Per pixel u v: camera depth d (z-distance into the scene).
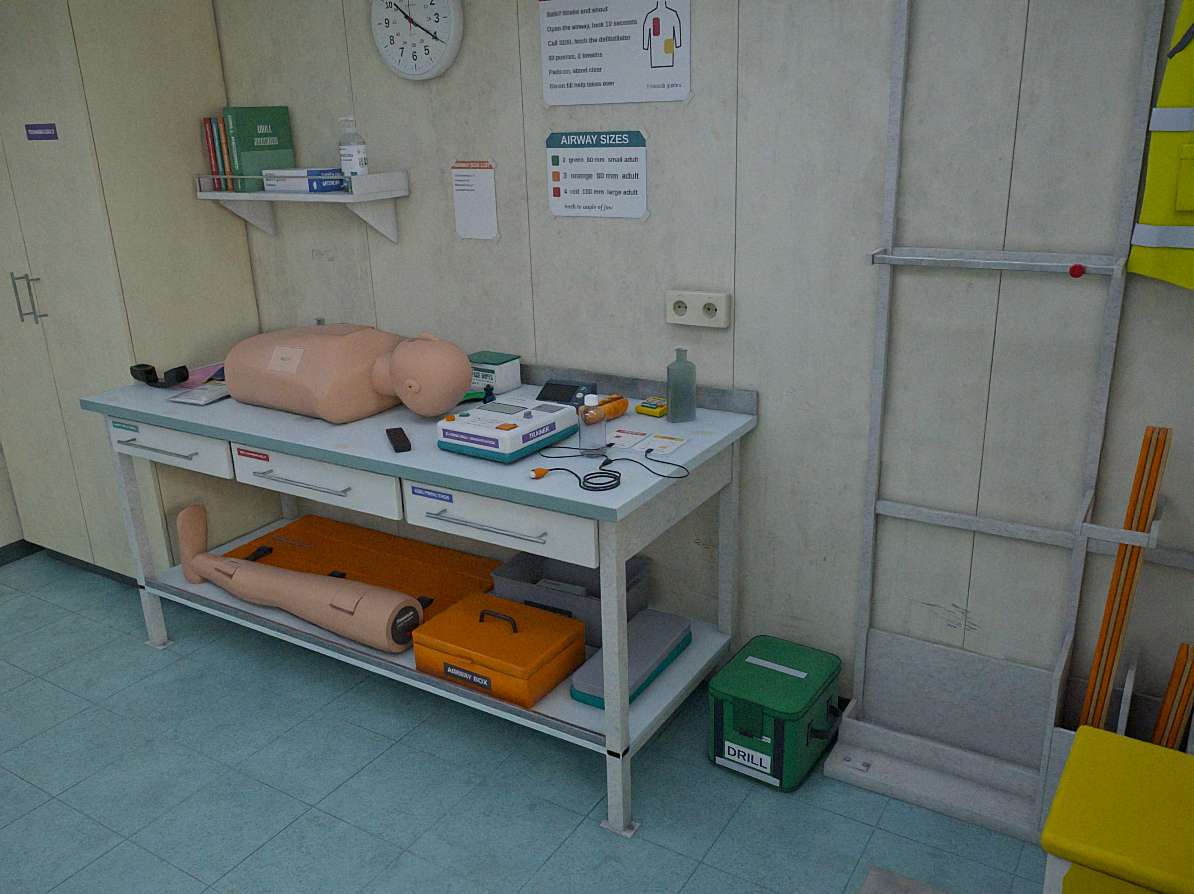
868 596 2.420
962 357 2.160
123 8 2.805
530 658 2.320
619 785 2.183
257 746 2.582
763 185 2.284
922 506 2.309
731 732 2.372
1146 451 1.871
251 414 2.610
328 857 2.184
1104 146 1.900
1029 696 2.291
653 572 2.790
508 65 2.552
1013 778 2.244
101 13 2.754
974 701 2.368
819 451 2.408
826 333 2.309
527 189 2.635
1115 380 2.011
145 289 2.991
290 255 3.197
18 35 2.802
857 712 2.534
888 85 2.076
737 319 2.420
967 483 2.237
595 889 2.068
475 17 2.563
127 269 2.932
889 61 2.061
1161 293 1.922
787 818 2.255
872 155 2.135
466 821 2.281
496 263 2.762
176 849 2.224
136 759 2.546
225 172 2.998
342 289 3.116
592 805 2.319
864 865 2.108
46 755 2.575
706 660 2.502
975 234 2.071
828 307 2.288
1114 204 1.920
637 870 2.116
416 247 2.901
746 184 2.306
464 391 2.453
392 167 2.860
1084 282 1.988
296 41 2.913
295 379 2.488
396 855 2.183
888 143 2.081
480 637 2.422
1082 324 2.013
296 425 2.502
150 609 3.044
